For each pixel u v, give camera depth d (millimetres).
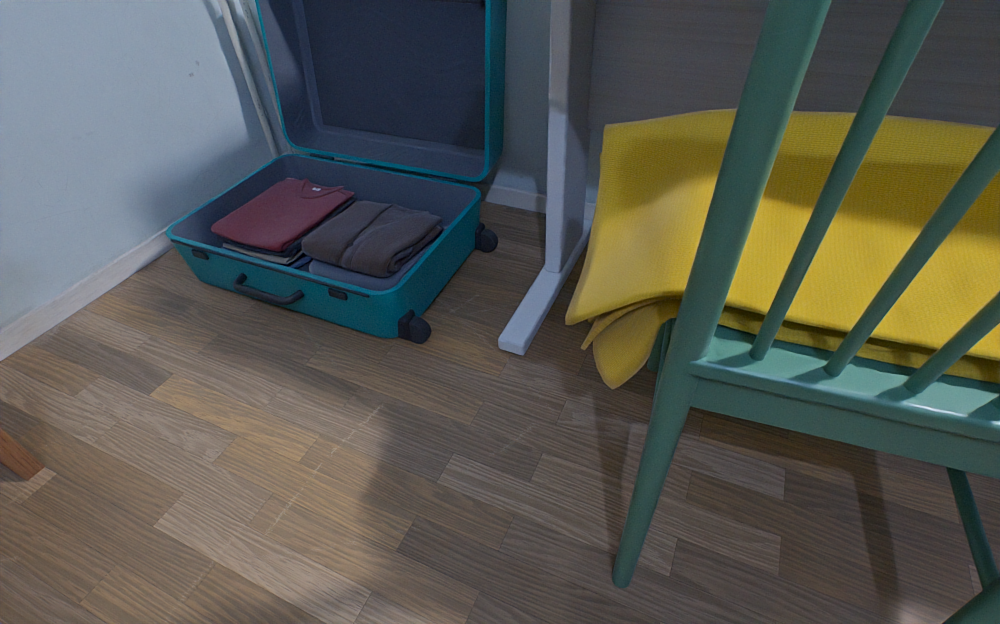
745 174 323
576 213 1227
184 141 1421
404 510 862
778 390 456
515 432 966
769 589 750
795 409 478
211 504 882
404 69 1349
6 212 1106
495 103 1238
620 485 879
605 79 1036
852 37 834
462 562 796
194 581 790
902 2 784
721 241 366
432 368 1089
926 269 493
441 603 754
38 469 940
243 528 848
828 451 910
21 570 813
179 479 919
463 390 1043
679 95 998
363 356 1121
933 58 810
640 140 660
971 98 822
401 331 1117
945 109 844
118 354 1155
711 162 596
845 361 430
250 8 1485
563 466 910
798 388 447
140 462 948
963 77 810
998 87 802
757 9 861
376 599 762
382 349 1134
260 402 1040
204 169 1498
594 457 921
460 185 1330
